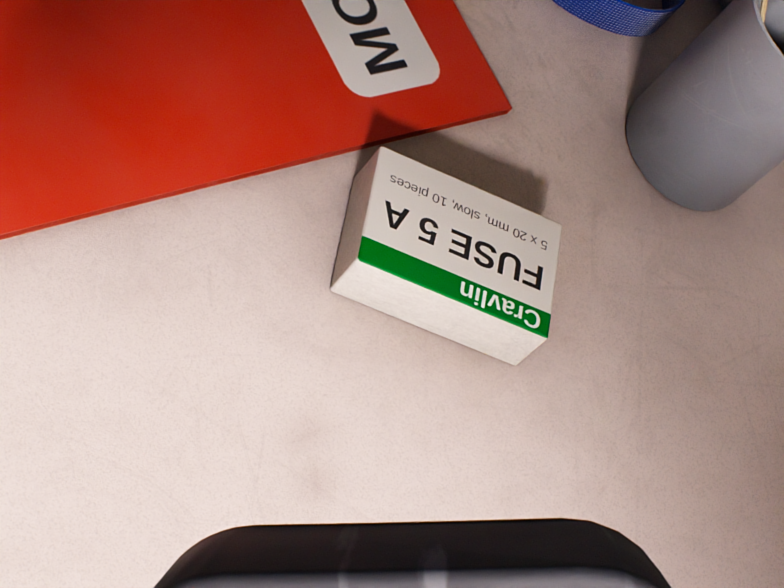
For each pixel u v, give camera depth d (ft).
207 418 1.882
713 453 2.173
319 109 2.123
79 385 1.832
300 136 2.091
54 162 1.923
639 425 2.141
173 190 1.977
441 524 0.509
